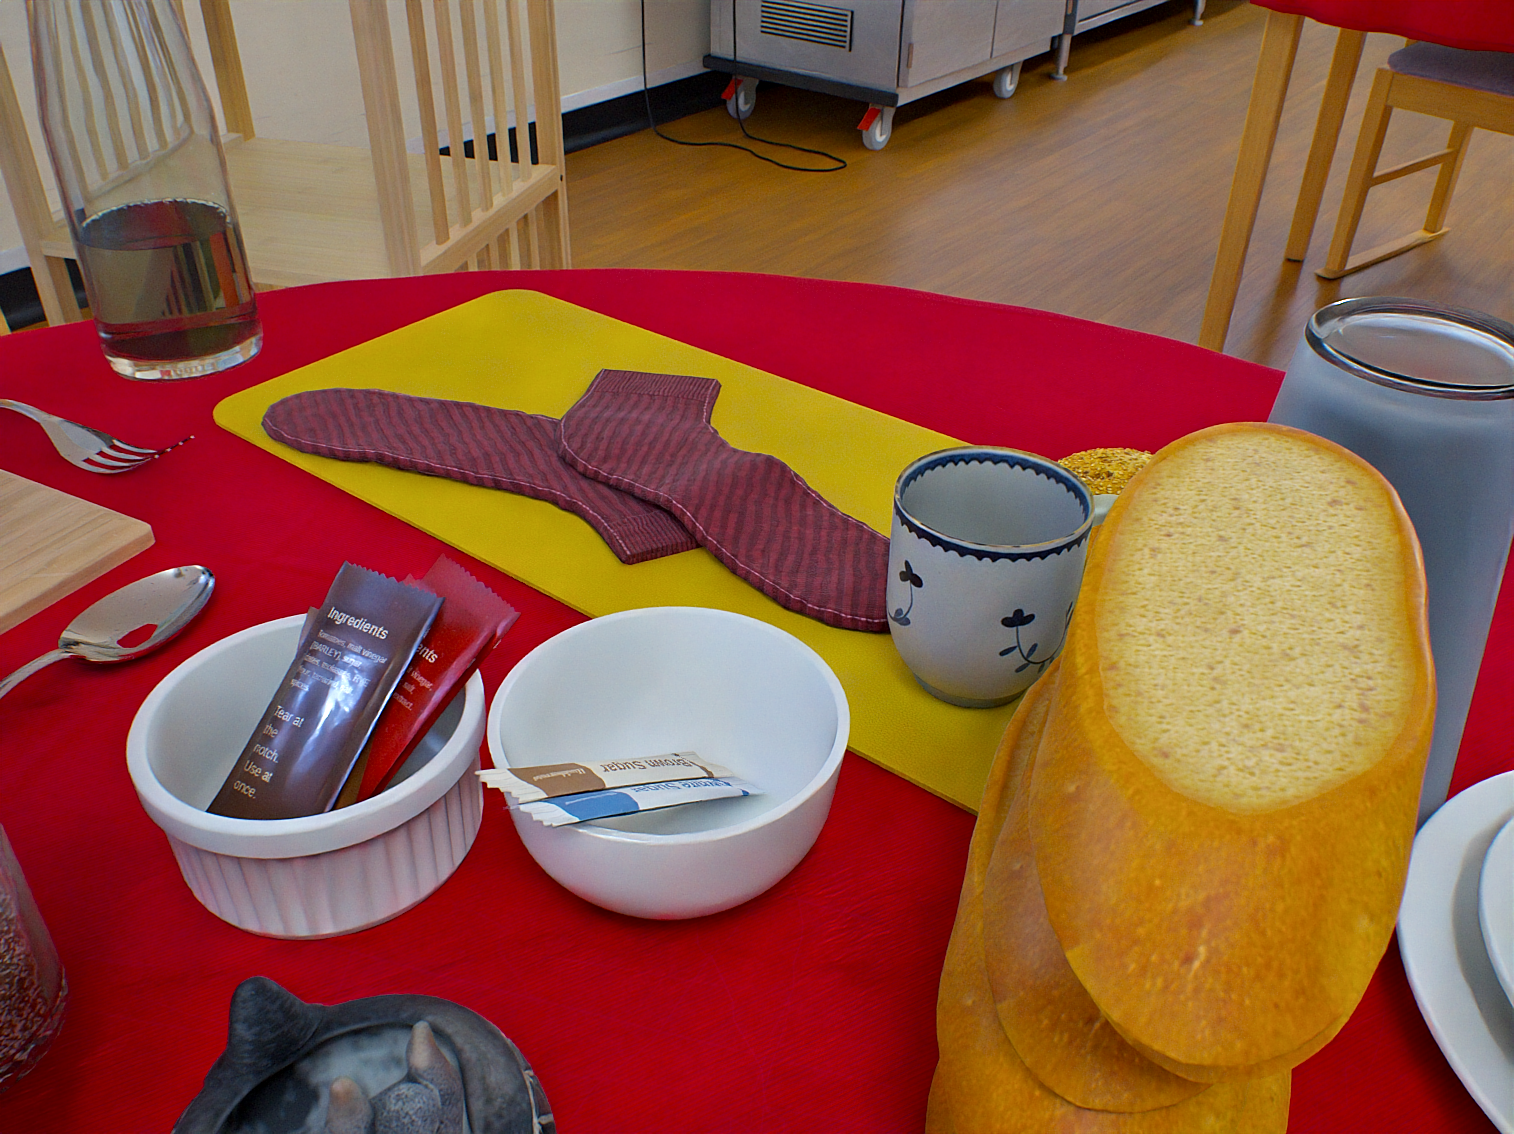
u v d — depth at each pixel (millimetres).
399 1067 297
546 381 633
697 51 3773
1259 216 3142
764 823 318
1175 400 632
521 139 1117
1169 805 199
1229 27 4920
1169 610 239
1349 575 247
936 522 446
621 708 399
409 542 518
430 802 343
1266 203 3223
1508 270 2870
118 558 500
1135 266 2855
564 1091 317
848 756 418
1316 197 2799
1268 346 2515
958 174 3377
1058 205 3186
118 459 569
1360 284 2788
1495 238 3039
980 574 391
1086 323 707
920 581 404
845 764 415
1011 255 2899
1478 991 334
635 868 319
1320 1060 328
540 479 545
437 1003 278
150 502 540
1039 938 237
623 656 393
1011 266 2844
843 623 468
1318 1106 317
